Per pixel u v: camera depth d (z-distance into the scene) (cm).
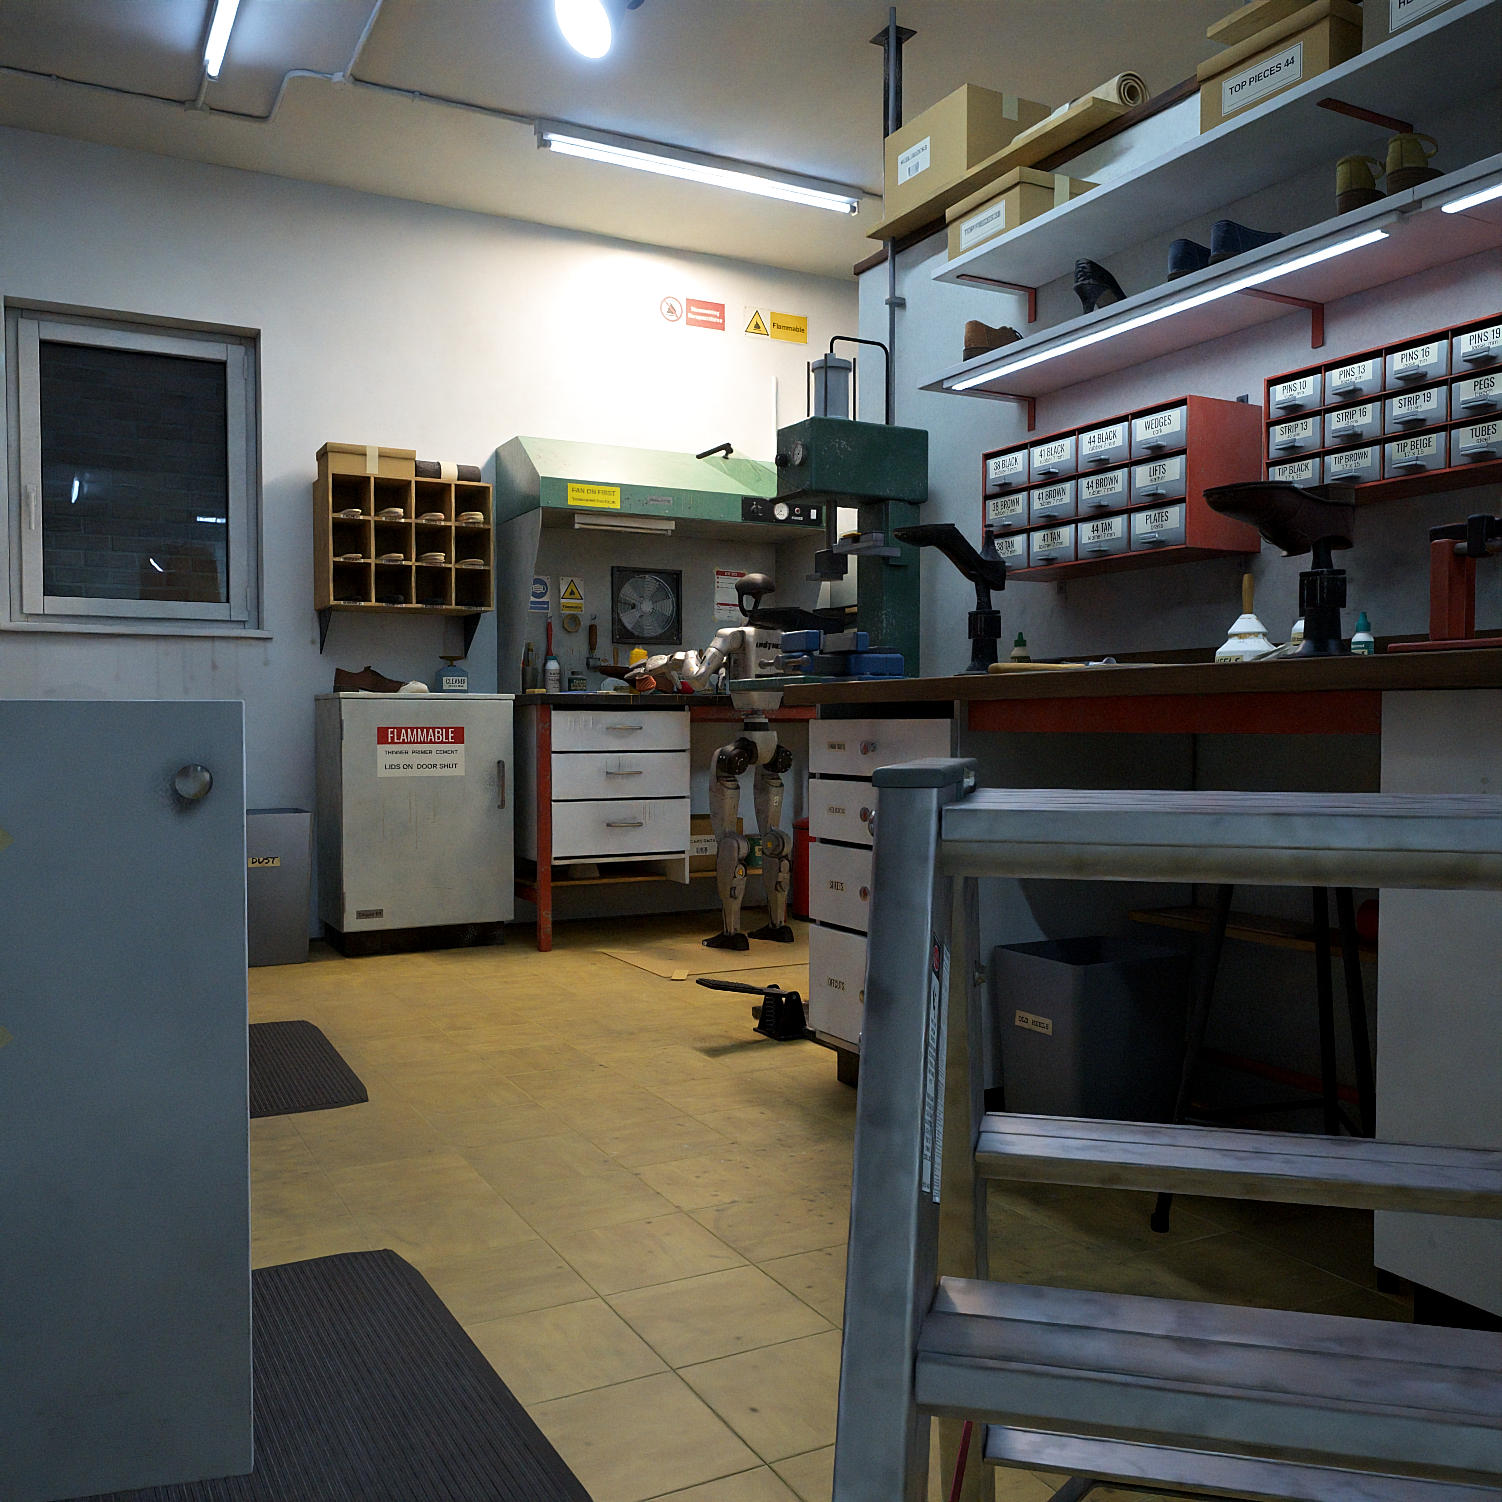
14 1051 114.3
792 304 581.2
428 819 464.8
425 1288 188.6
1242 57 236.1
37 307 454.8
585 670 533.3
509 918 479.5
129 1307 117.3
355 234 494.1
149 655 465.3
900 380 373.8
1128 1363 55.3
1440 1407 51.8
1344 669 168.3
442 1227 212.6
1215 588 275.6
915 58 396.1
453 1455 145.2
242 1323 119.8
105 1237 116.6
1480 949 158.6
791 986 407.5
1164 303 247.1
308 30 380.0
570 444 504.8
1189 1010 280.2
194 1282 118.6
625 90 416.0
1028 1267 196.9
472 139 450.9
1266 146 243.6
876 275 383.5
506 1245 205.4
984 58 396.1
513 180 484.9
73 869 115.1
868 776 300.8
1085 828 61.4
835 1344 172.5
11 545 455.7
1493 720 156.8
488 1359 168.4
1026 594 327.9
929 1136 60.4
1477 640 154.6
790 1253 202.1
